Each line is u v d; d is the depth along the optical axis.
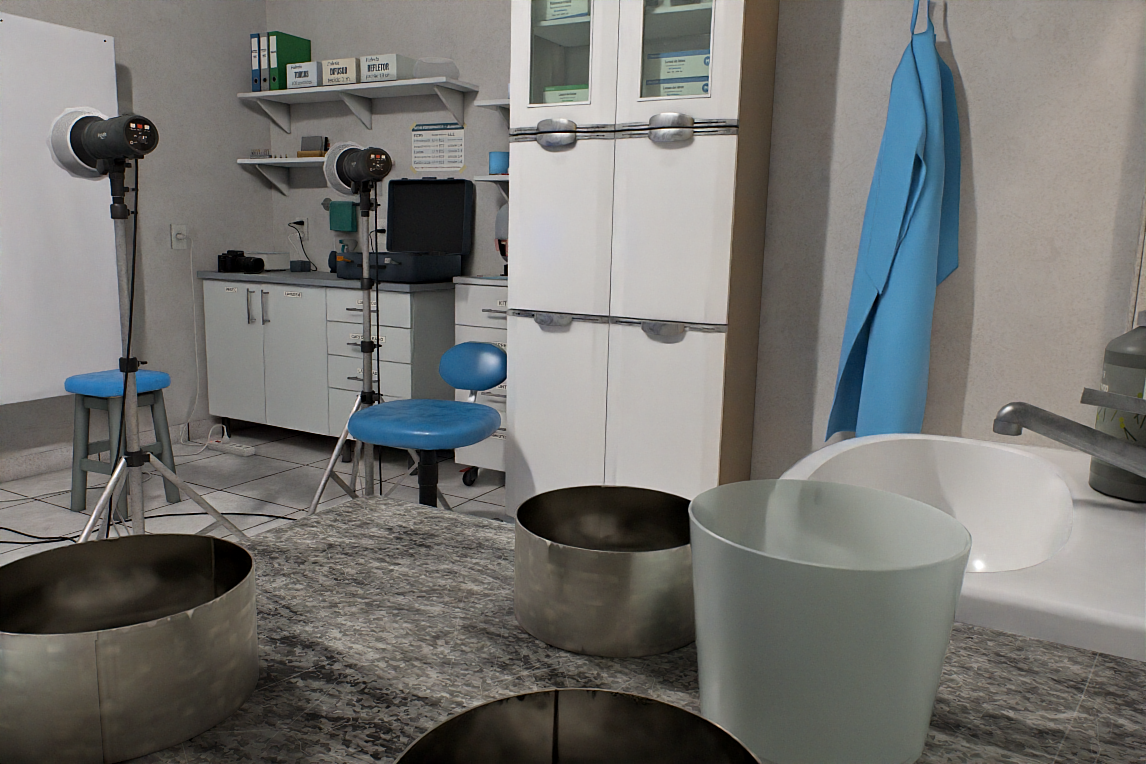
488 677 0.330
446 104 3.701
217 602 0.289
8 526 2.924
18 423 3.448
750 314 2.541
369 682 0.324
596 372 2.565
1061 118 2.191
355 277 3.649
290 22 4.226
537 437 2.690
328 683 0.323
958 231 2.342
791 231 2.561
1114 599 0.580
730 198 2.303
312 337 3.777
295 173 4.345
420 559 0.447
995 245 2.302
